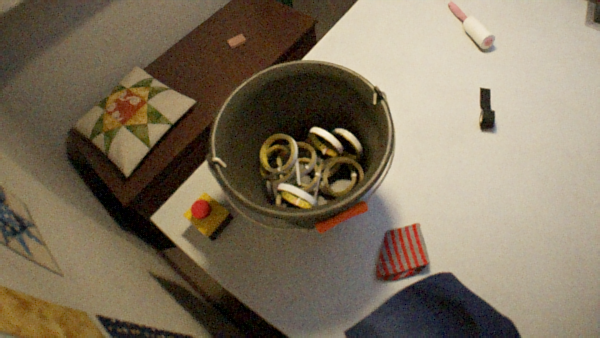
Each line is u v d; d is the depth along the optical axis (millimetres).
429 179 758
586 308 505
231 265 616
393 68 1014
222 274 601
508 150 798
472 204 705
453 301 525
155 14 1449
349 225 685
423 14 1185
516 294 550
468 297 523
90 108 1282
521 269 587
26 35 988
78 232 541
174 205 709
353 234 670
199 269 1227
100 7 1215
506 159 781
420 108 908
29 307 215
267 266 618
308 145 777
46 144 1054
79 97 1226
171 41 1569
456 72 993
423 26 1141
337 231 676
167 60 1468
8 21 922
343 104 745
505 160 779
